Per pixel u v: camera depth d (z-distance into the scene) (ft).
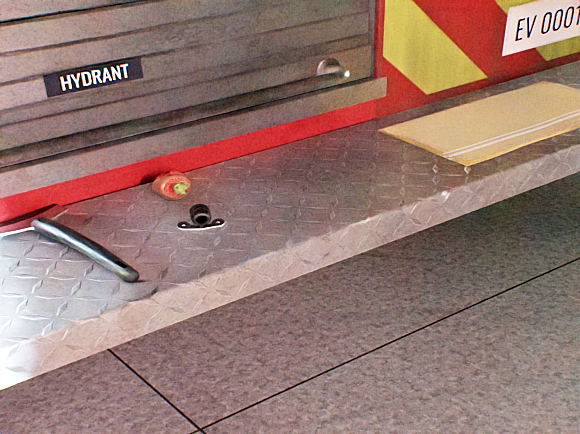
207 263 3.399
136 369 5.483
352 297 6.171
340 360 5.521
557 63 5.489
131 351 5.653
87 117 3.771
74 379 5.410
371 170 4.155
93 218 3.761
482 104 4.904
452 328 5.813
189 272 3.341
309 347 5.650
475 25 4.878
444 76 4.933
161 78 3.942
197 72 4.030
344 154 4.333
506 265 6.529
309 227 3.650
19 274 3.355
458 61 4.940
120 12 3.665
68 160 3.779
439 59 4.841
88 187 3.911
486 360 5.499
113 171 3.947
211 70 4.067
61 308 3.137
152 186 3.890
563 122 4.621
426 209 3.908
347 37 4.472
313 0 4.220
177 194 3.864
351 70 4.537
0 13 3.405
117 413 5.118
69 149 3.612
